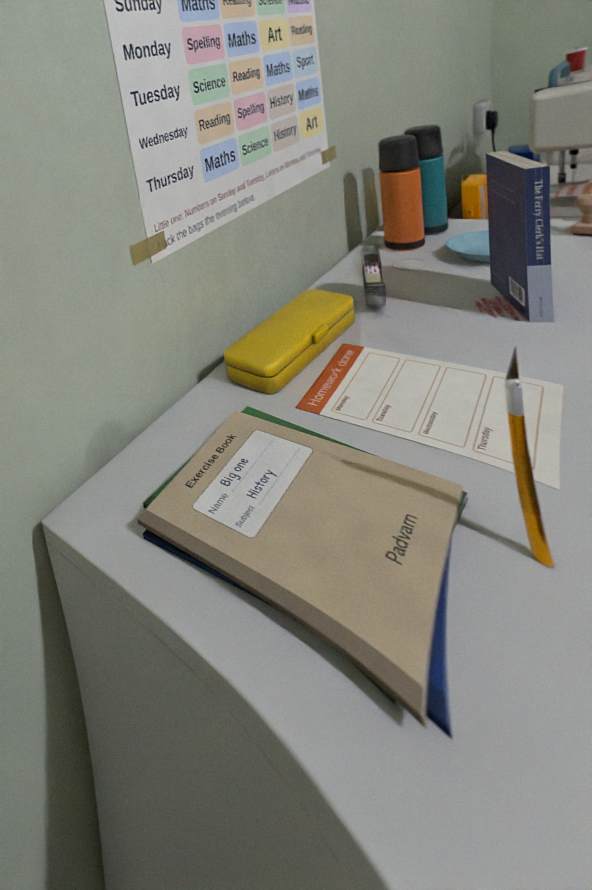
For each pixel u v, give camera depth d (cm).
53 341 51.2
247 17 73.9
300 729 30.6
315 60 88.9
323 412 54.4
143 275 60.2
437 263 84.0
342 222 98.6
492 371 55.3
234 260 73.4
